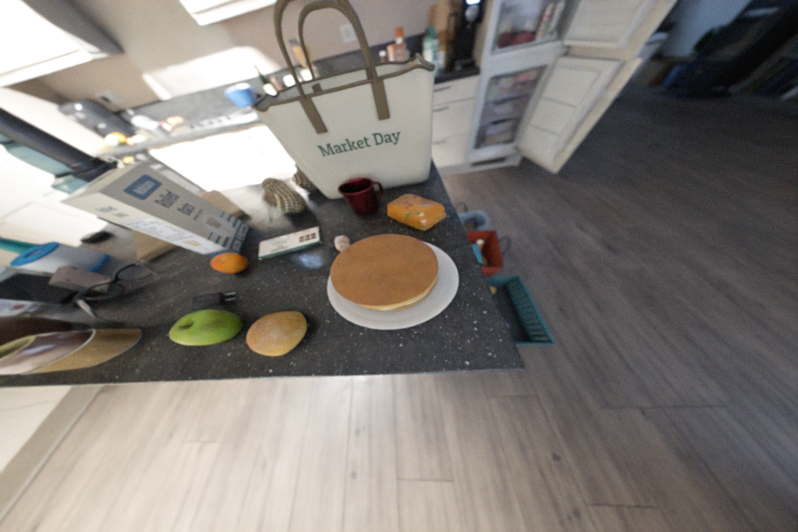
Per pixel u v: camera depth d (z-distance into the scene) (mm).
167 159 1662
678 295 987
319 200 525
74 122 1521
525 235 1386
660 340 886
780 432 672
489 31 1060
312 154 382
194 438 951
